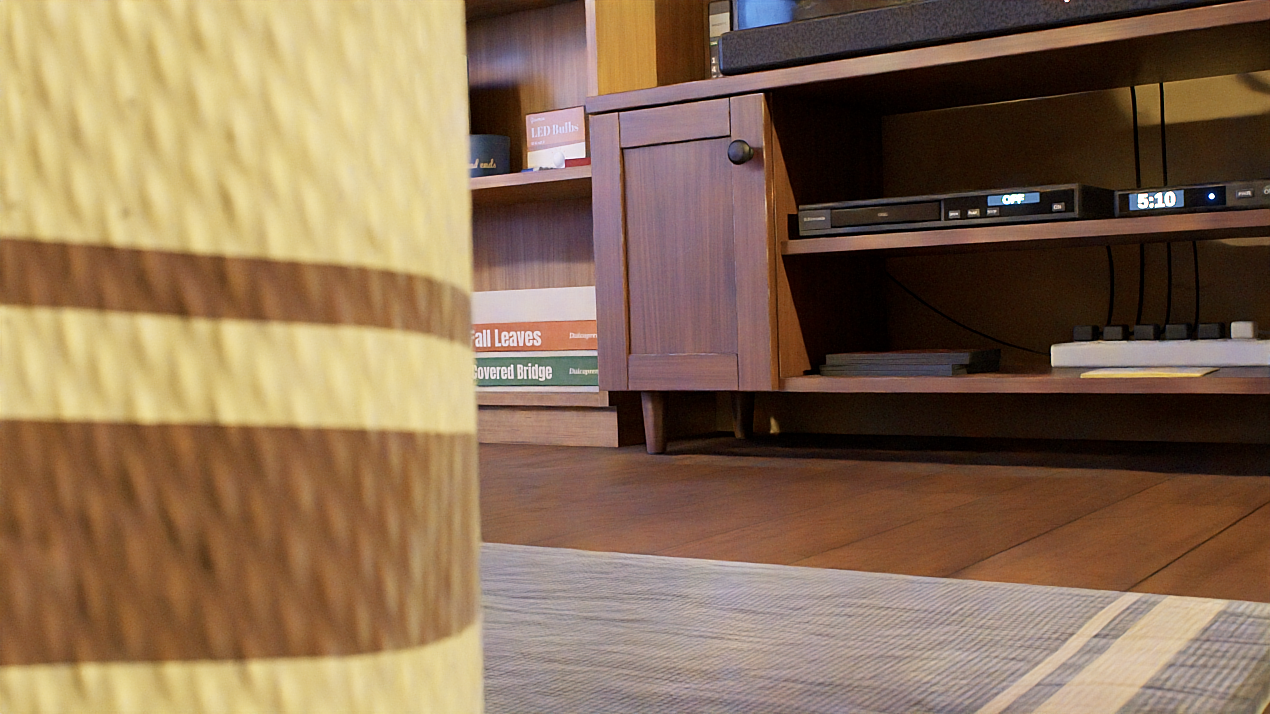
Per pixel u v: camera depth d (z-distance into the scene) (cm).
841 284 195.5
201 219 20.7
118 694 20.0
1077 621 80.9
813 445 201.4
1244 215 149.2
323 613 21.1
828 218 179.2
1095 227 158.2
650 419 195.9
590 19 205.9
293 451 21.0
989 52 161.2
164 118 20.6
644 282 191.1
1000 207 166.5
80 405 20.0
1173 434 190.0
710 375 184.9
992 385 164.9
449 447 23.7
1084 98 195.0
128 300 20.3
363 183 21.8
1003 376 166.7
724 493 151.5
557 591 96.2
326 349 21.3
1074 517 126.6
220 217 20.7
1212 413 187.0
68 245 20.0
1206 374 154.4
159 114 20.5
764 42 178.5
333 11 21.7
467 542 25.0
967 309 206.0
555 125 231.3
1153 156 190.0
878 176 205.7
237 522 20.6
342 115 21.7
